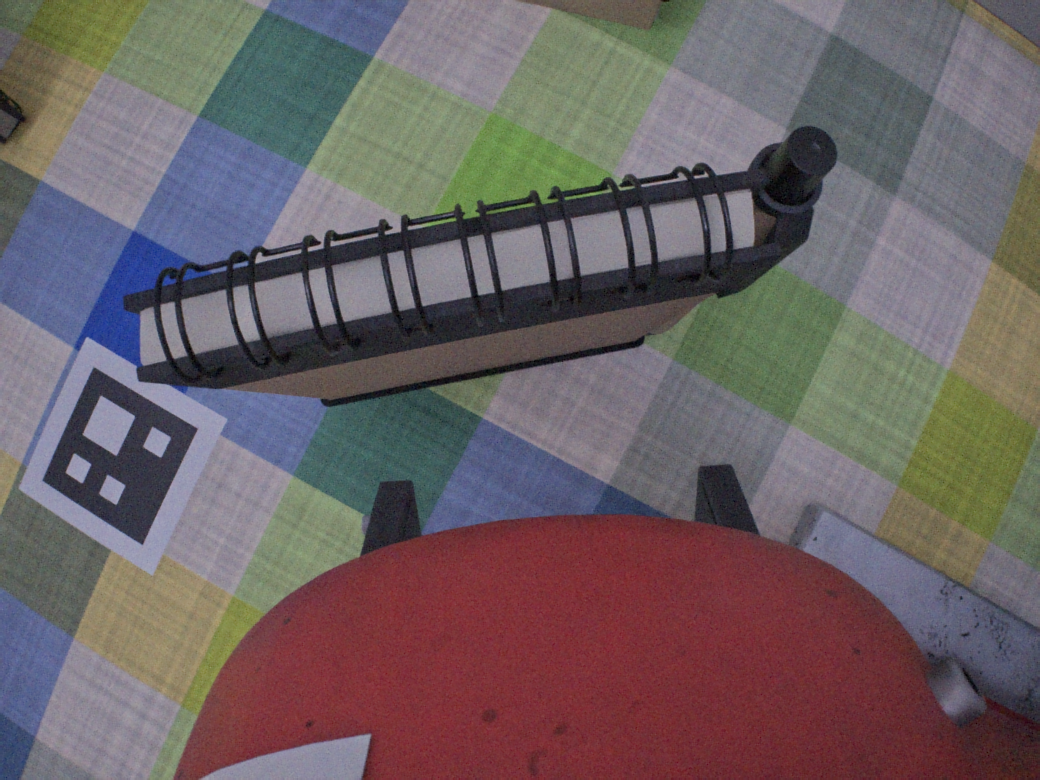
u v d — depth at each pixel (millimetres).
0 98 248
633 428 264
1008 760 186
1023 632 251
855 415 265
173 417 261
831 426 265
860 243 267
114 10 264
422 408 263
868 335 266
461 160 265
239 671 61
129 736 259
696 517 100
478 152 265
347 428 263
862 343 266
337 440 262
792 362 265
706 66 267
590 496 263
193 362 101
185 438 261
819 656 52
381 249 99
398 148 265
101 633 260
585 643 51
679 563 59
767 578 59
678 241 110
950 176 268
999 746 196
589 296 116
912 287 267
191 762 55
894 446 265
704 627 53
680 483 264
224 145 264
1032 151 269
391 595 59
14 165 262
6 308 261
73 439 261
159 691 260
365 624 57
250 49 264
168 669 260
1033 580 265
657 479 264
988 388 266
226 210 263
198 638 260
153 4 264
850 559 250
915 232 267
